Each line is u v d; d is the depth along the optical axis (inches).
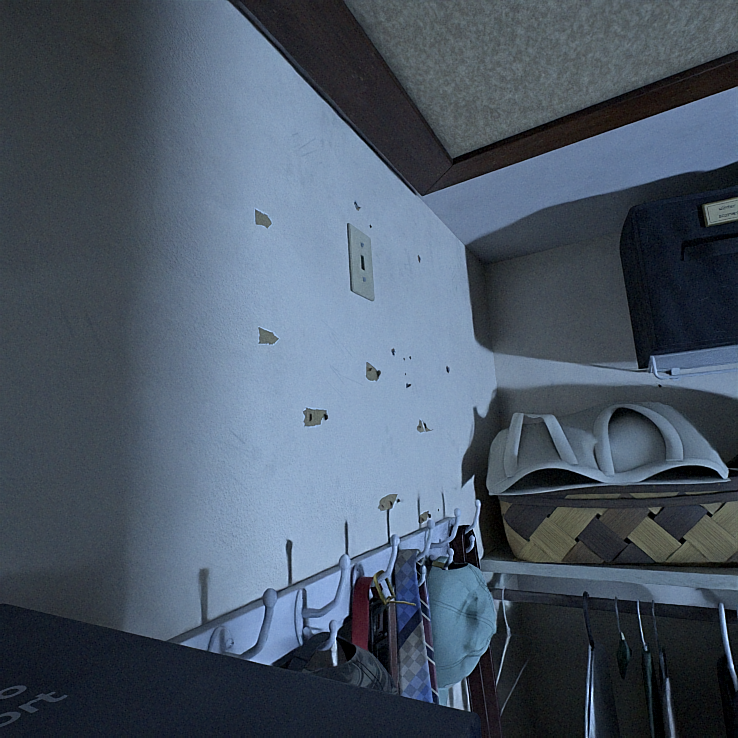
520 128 33.16
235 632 16.69
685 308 35.65
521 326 55.36
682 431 37.54
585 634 48.47
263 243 22.03
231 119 21.26
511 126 32.89
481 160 35.67
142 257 16.25
